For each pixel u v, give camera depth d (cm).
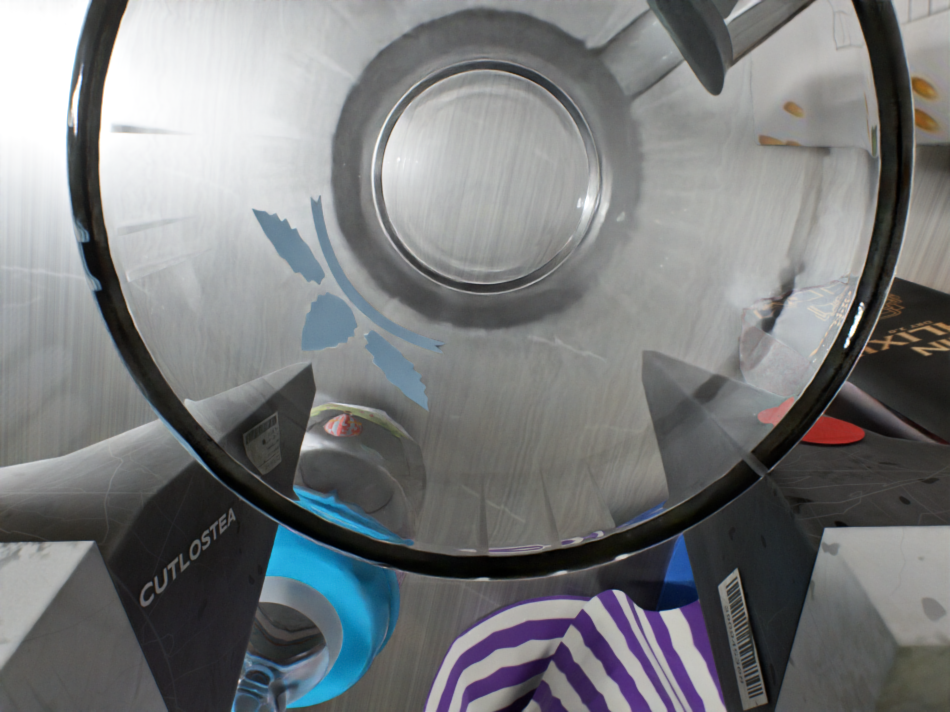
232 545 8.3
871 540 5.2
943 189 22.2
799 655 5.8
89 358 24.3
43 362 24.4
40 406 24.9
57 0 21.1
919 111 14.4
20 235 23.2
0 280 23.6
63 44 21.4
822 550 5.4
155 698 6.4
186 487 7.2
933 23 12.1
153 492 6.6
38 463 7.5
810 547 5.5
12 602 5.0
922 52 12.7
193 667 7.2
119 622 5.9
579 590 26.7
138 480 6.9
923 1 12.2
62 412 25.0
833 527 5.6
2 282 23.6
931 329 16.9
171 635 6.7
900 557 5.0
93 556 5.5
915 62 13.1
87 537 6.0
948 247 22.7
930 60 12.7
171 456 7.5
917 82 13.6
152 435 8.3
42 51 21.5
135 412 24.9
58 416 25.0
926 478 6.2
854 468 6.5
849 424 7.6
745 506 7.0
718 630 8.0
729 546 7.5
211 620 7.7
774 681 6.4
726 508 7.6
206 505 7.6
